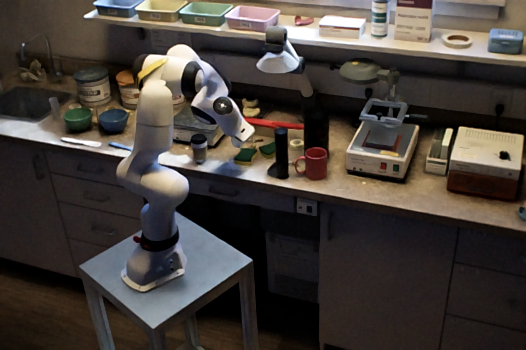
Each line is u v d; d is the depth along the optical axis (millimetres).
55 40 3272
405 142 2404
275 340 2952
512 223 2139
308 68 2761
